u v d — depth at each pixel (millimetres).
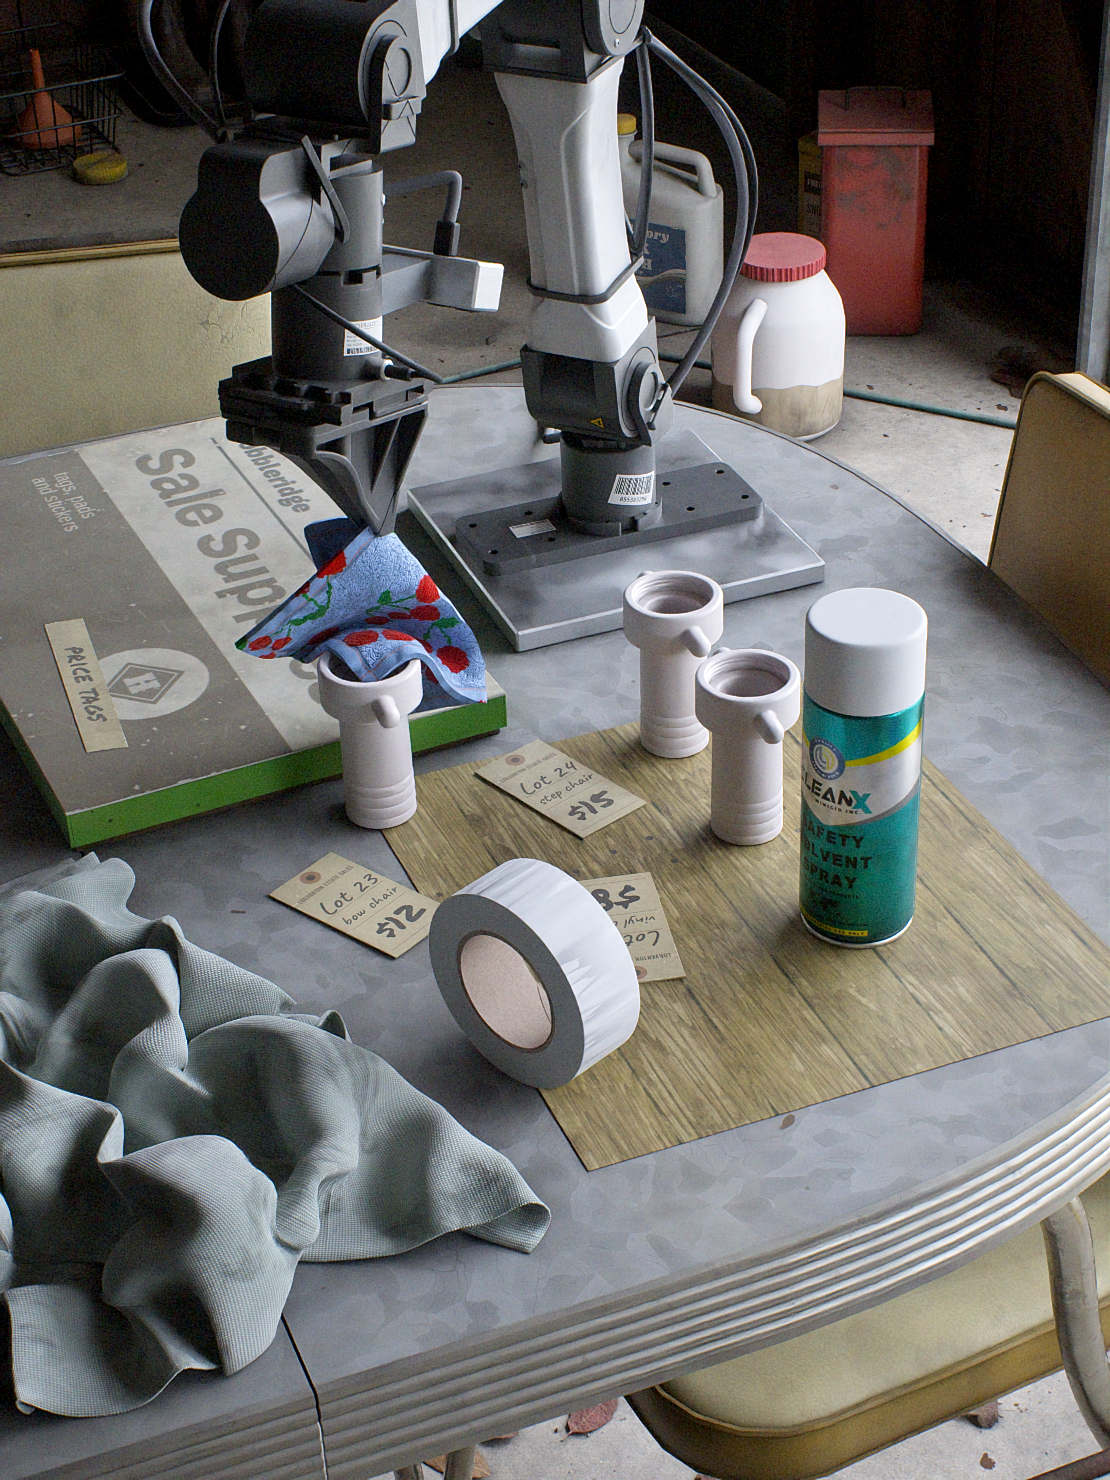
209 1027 1309
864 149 3695
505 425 1936
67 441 2009
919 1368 1561
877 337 3849
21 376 1987
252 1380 1157
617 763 1554
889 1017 1349
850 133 3679
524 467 1845
